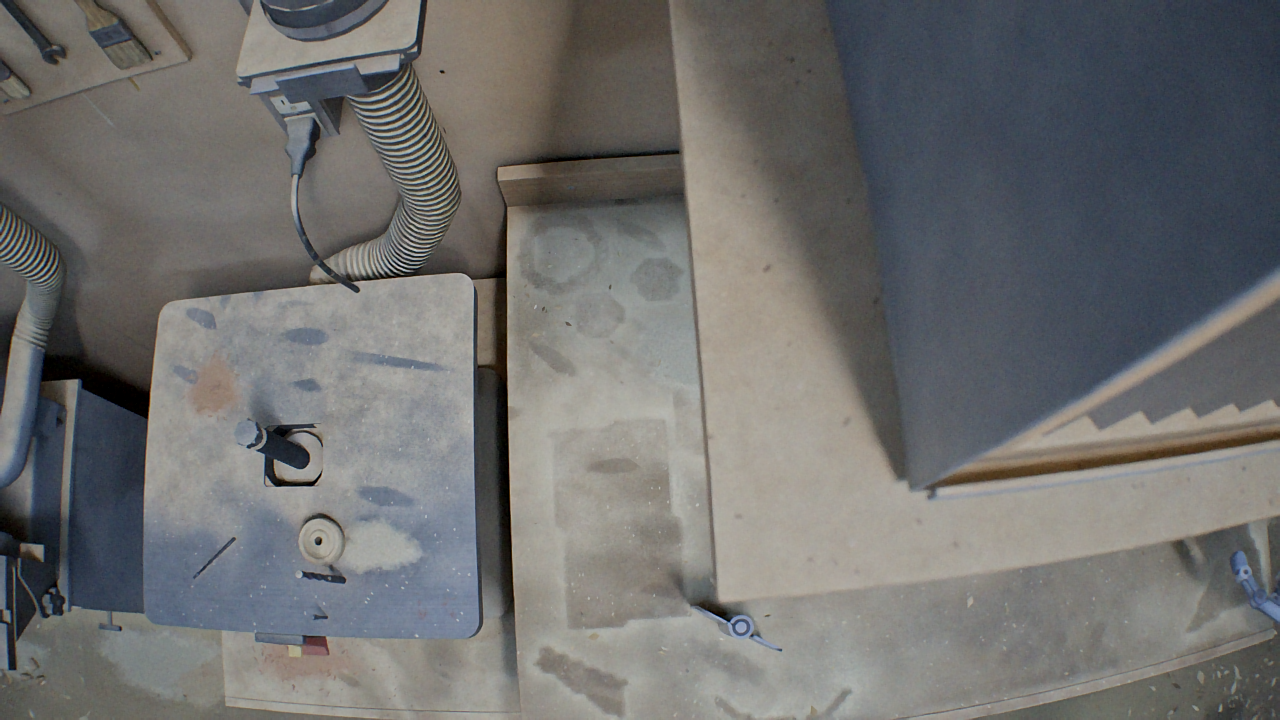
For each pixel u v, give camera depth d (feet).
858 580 0.885
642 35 2.460
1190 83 0.326
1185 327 0.360
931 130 0.727
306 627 2.644
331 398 2.874
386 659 3.653
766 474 0.921
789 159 1.031
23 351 3.211
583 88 2.720
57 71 2.093
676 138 3.066
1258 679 5.172
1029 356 0.563
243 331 2.956
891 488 0.913
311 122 2.422
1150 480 0.902
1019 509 0.900
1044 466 0.877
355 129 2.822
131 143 2.657
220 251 3.641
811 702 2.775
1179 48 0.329
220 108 2.563
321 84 1.687
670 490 3.006
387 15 1.714
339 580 2.626
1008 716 5.270
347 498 2.772
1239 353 0.552
